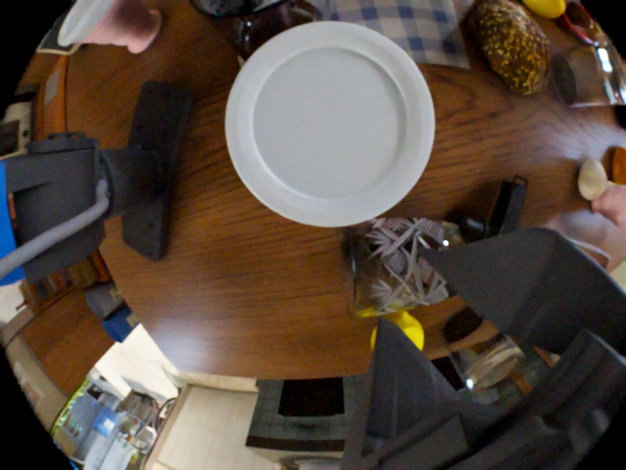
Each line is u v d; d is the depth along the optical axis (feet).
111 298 2.723
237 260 0.657
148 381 5.625
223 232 0.622
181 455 2.716
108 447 5.110
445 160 0.530
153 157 0.468
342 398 2.738
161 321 0.802
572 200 0.541
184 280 0.698
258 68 0.199
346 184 0.259
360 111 0.226
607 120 0.362
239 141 0.231
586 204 0.541
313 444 2.046
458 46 0.394
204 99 0.473
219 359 0.877
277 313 0.736
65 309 1.993
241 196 0.580
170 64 0.421
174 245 0.644
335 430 2.226
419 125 0.222
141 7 0.242
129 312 3.123
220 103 0.481
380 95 0.218
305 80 0.213
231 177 0.559
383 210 0.263
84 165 0.215
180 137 0.498
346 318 0.738
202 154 0.533
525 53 0.290
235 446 3.253
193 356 0.889
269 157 0.248
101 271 2.497
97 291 2.488
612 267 0.687
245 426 3.830
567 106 0.403
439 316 0.741
